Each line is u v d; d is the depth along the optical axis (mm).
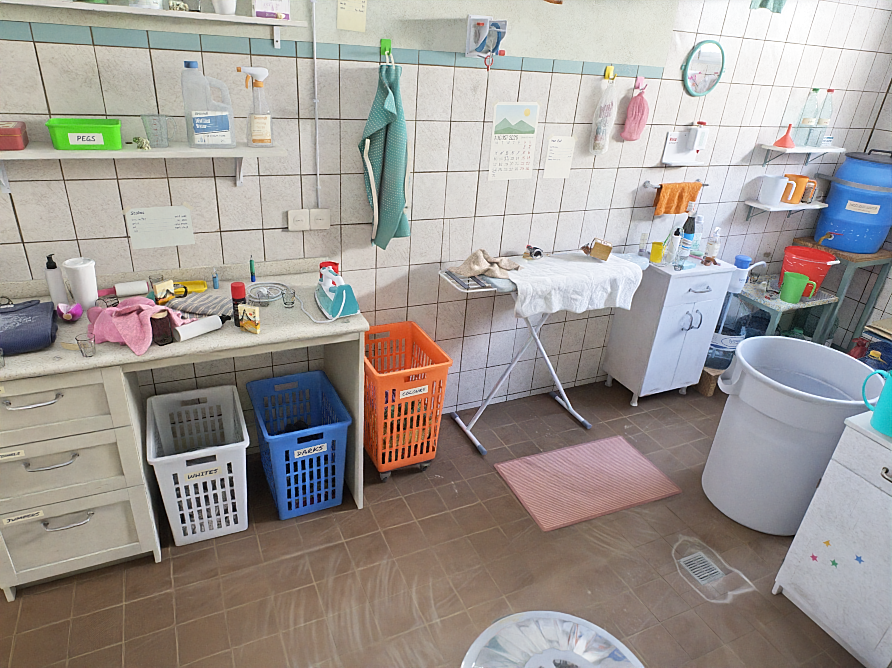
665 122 2914
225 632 1924
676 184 3025
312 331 1970
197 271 2244
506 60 2421
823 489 1968
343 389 2418
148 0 1736
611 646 1414
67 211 1992
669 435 3110
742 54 2933
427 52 2271
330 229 2417
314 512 2431
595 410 3276
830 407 2175
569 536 2413
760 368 2661
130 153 1821
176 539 2202
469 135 2497
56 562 1961
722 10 2768
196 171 2107
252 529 2325
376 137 2266
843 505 1913
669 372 3279
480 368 3106
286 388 2656
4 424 1701
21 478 1791
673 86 2839
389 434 2461
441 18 2238
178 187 2105
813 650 2020
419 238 2611
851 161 3409
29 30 1748
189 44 1932
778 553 2411
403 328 2731
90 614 1947
